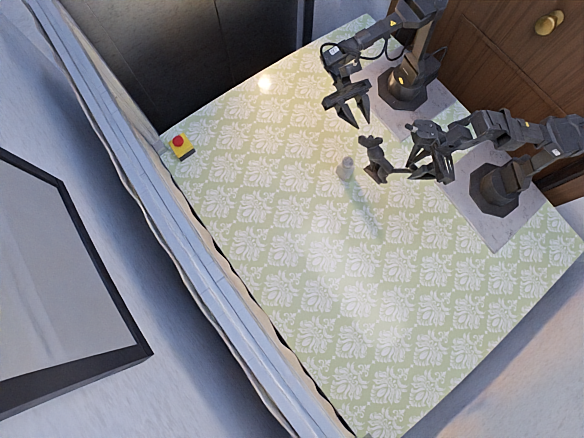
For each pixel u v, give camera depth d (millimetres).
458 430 875
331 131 1155
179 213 414
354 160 1127
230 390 594
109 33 970
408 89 1103
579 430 621
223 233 1054
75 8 798
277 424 709
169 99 1417
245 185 1097
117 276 467
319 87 1203
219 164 1116
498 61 1143
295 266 1030
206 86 1508
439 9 748
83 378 236
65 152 565
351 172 1081
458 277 1027
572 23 869
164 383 390
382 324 987
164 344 469
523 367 914
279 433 674
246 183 1099
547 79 1025
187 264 397
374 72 1210
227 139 1141
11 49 614
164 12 1036
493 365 1038
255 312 809
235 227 1059
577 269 1160
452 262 1039
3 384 172
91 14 838
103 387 280
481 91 1298
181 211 416
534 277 1029
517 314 996
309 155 1129
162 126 1459
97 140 858
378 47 1263
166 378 404
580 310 944
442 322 989
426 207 1087
